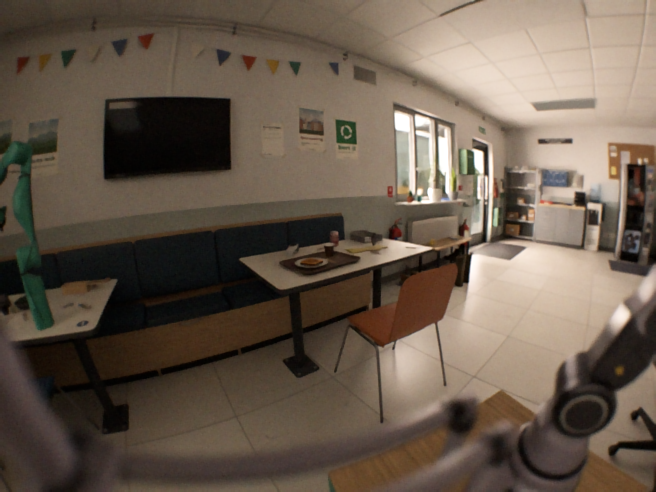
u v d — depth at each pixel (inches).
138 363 52.00
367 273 93.72
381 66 105.81
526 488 8.21
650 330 5.45
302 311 80.17
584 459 7.40
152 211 65.62
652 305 5.59
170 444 36.30
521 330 72.13
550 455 7.98
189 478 3.46
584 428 7.03
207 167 70.80
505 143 212.18
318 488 31.25
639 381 31.75
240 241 80.95
